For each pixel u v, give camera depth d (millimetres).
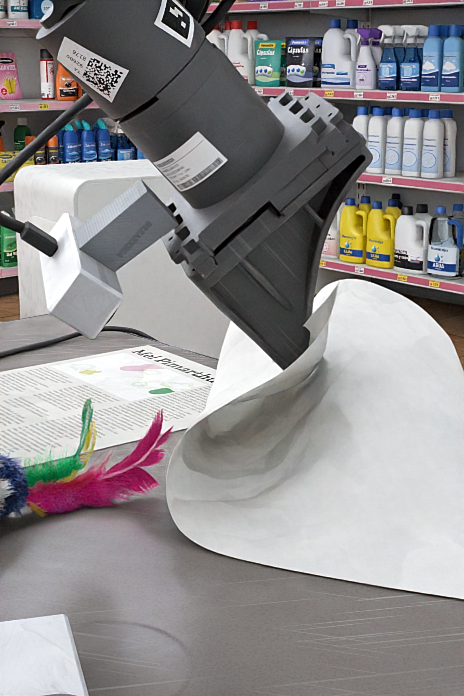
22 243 2825
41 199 2677
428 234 4913
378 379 540
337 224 5280
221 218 497
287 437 565
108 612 426
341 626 416
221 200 508
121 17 464
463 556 463
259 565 465
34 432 625
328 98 5262
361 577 451
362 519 486
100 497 524
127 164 2861
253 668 388
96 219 530
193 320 2747
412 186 4842
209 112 487
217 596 439
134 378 728
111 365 758
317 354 545
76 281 486
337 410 540
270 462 558
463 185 4654
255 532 493
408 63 4775
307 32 5648
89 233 520
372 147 4989
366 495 497
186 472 542
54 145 5526
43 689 343
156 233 520
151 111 484
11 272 5472
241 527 498
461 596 436
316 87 5319
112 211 523
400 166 4923
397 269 5019
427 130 4764
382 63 4880
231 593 441
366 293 605
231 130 493
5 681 348
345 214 5185
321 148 494
